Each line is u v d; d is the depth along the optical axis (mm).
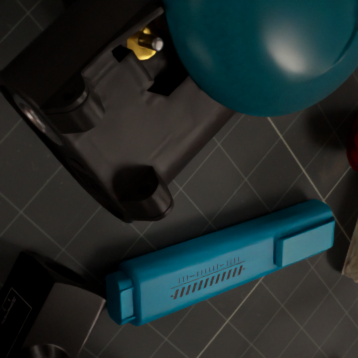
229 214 331
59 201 277
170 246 311
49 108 186
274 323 375
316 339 401
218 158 317
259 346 374
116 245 299
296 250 336
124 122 203
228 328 355
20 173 264
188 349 343
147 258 301
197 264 306
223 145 317
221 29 197
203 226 324
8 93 208
